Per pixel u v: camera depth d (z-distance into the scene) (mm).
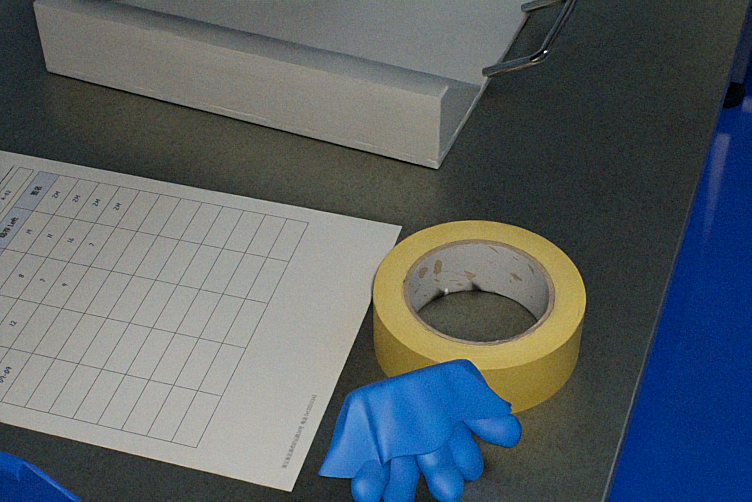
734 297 1066
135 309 749
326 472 620
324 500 649
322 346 727
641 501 916
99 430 683
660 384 996
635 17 975
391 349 691
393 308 696
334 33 947
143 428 684
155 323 740
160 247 788
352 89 825
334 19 960
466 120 877
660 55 938
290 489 654
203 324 740
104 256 782
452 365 645
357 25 954
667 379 1000
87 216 809
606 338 731
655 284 763
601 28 964
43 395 701
